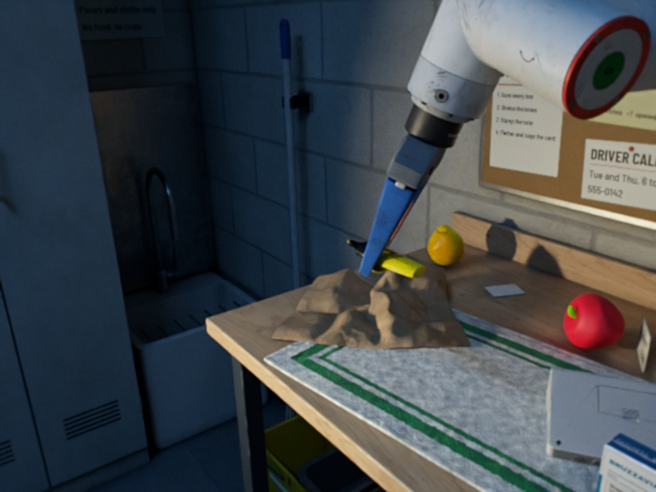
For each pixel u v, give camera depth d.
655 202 0.911
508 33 0.468
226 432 2.085
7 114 1.412
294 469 1.786
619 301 0.983
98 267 1.647
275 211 1.932
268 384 0.826
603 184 0.972
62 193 1.536
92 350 1.704
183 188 2.265
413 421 0.699
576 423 0.634
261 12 1.723
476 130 1.184
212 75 2.072
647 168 0.909
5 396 1.594
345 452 0.692
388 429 0.686
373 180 1.485
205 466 1.928
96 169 1.570
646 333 0.786
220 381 2.069
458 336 0.867
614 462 0.495
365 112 1.449
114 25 1.959
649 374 0.783
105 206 1.611
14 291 1.533
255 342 0.891
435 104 0.550
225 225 2.279
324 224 1.713
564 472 0.614
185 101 2.174
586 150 0.983
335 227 1.671
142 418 1.866
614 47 0.426
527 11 0.456
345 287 1.021
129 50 2.015
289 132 1.627
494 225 1.179
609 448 0.495
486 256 1.184
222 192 2.231
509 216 1.167
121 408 1.812
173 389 1.963
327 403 0.744
